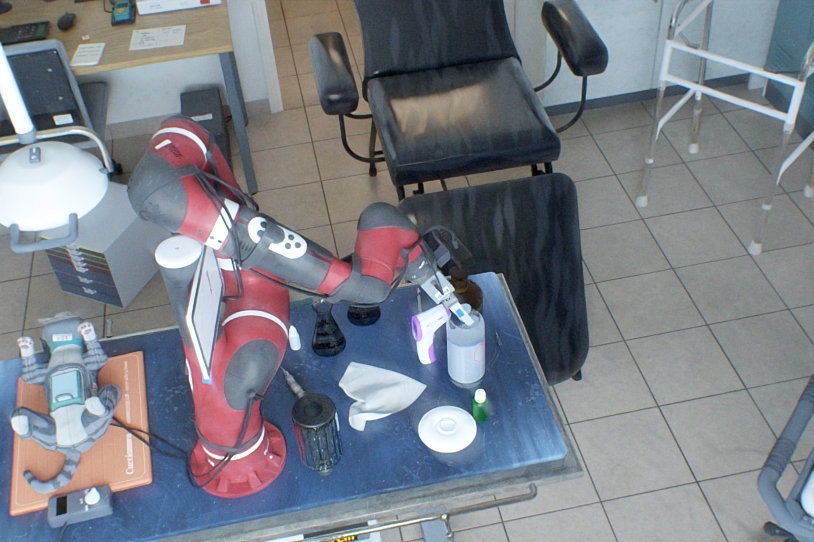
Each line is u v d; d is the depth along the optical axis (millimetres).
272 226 1649
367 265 1723
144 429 2161
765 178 3891
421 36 3333
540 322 3015
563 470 2089
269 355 1847
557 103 4196
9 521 2025
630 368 3207
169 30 3603
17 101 1425
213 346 1793
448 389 2204
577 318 3037
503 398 2173
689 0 3333
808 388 2147
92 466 2095
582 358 3070
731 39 4143
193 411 2210
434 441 2078
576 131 4224
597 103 4322
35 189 1469
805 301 3375
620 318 3378
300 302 2500
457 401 2177
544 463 2065
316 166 4170
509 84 3198
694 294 3439
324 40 3077
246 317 1871
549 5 3167
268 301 1916
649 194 3869
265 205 3994
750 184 3870
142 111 4380
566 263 2992
